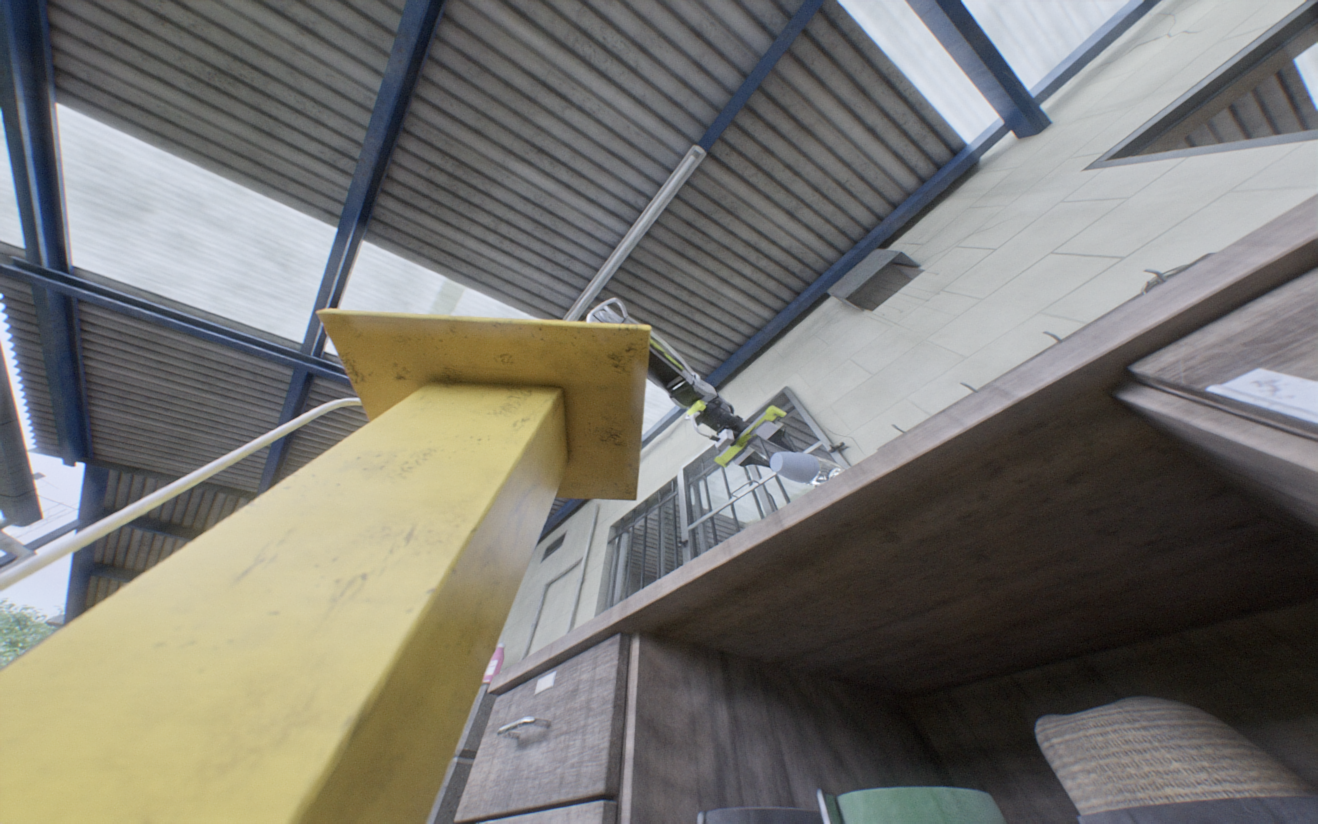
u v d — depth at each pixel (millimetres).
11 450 2287
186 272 1781
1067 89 1476
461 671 154
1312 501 231
